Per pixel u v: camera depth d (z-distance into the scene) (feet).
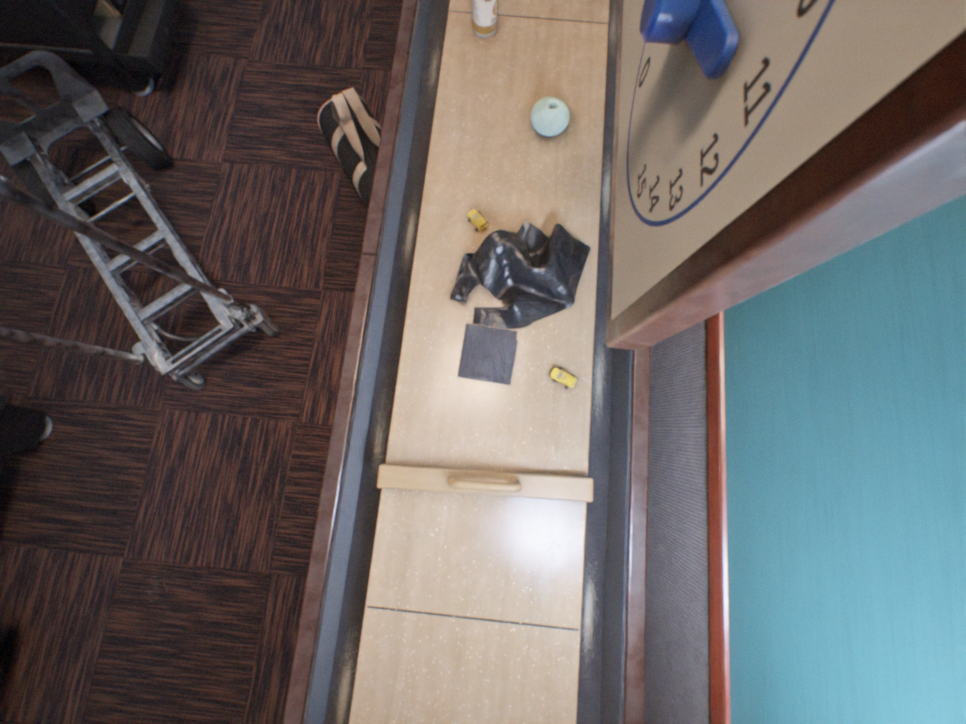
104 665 4.726
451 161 3.193
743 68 0.542
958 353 1.157
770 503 1.838
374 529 2.907
